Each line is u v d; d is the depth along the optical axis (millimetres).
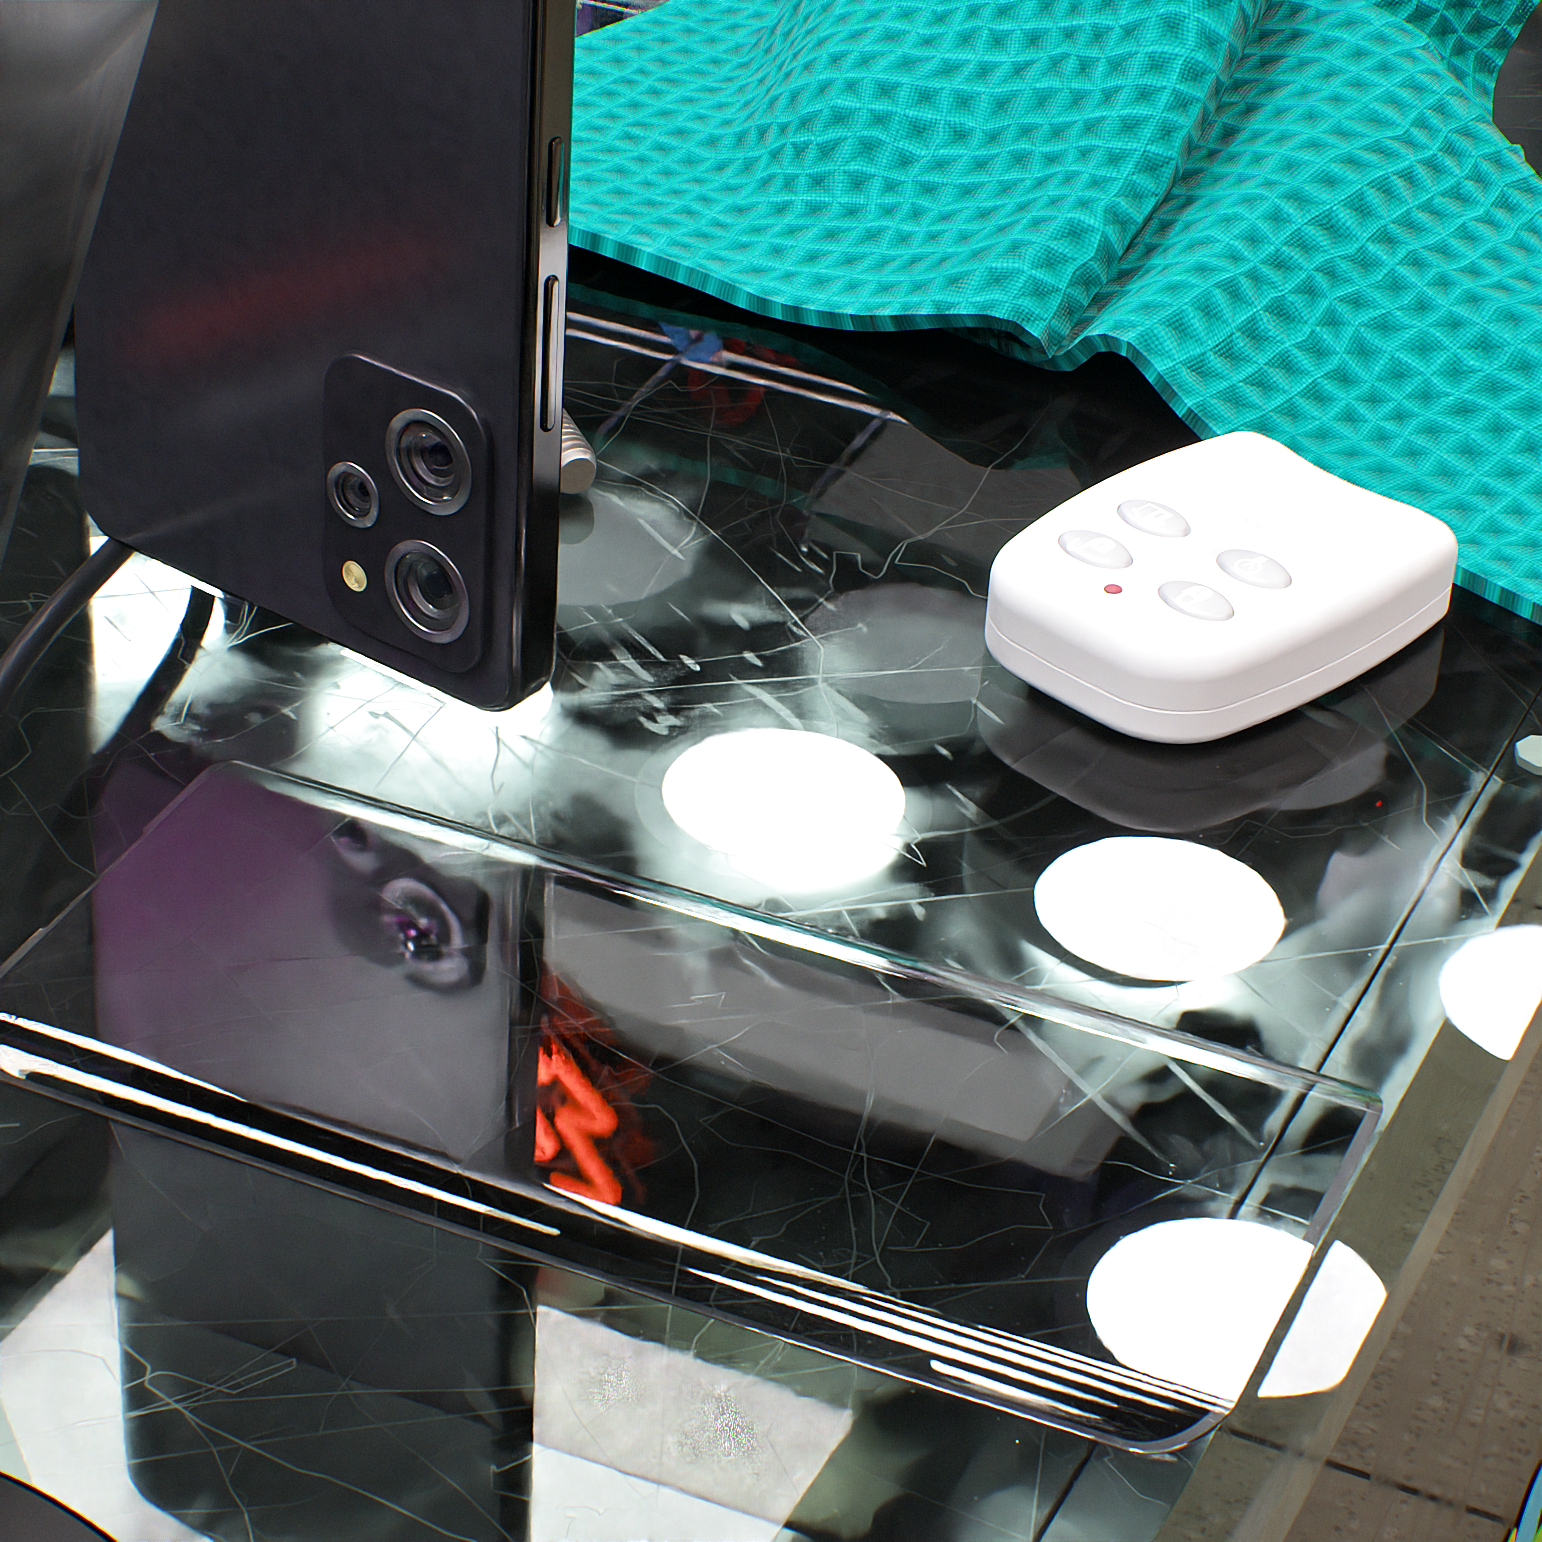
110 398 500
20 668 478
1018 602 496
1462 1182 432
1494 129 600
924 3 621
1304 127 593
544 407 459
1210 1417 383
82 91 338
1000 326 563
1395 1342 501
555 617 478
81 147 344
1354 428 556
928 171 597
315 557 489
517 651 475
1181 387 553
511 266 448
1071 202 575
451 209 450
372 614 484
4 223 337
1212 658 485
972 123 600
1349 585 499
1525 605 522
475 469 463
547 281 451
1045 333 563
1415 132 593
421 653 482
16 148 331
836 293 580
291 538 490
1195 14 591
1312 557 503
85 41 332
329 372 471
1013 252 569
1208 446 528
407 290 460
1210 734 490
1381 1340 410
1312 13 618
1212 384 555
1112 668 488
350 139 456
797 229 598
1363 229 577
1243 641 487
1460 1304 548
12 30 317
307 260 468
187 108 470
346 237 463
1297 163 584
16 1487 324
